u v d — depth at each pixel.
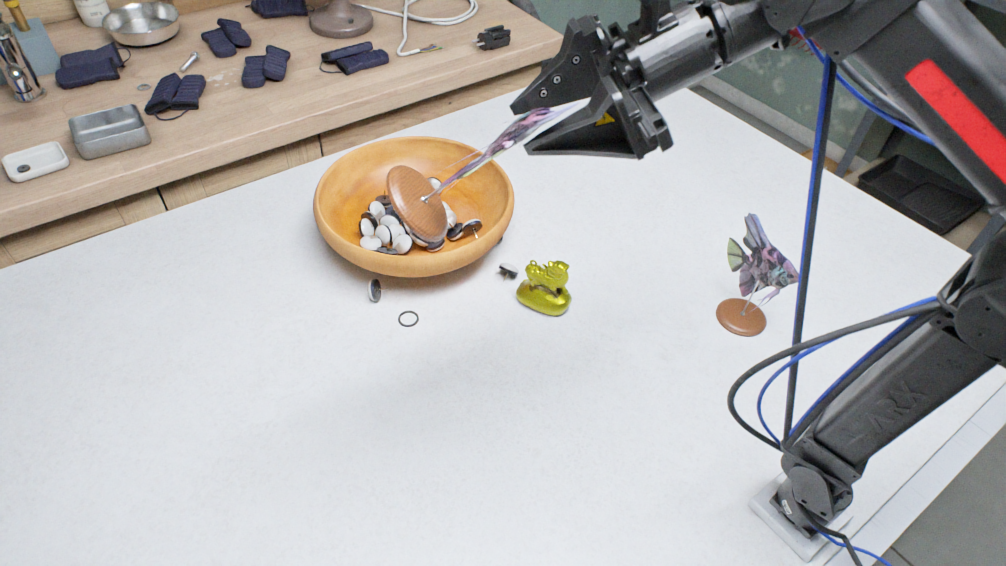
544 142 0.477
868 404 0.551
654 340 0.897
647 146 0.453
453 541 0.693
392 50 1.365
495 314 0.918
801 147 2.739
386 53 1.319
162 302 0.910
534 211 1.080
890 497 0.749
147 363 0.837
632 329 0.909
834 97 2.569
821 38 0.412
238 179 1.210
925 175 2.356
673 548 0.697
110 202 1.091
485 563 0.678
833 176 1.182
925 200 2.260
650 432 0.795
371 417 0.795
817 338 0.499
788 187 1.153
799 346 0.508
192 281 0.940
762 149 1.233
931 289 0.988
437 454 0.763
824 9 0.396
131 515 0.699
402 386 0.828
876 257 1.033
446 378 0.839
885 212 1.114
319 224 0.905
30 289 0.917
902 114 0.503
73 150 1.080
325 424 0.785
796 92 2.694
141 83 1.235
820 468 0.622
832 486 0.625
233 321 0.891
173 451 0.753
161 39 1.325
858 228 1.082
